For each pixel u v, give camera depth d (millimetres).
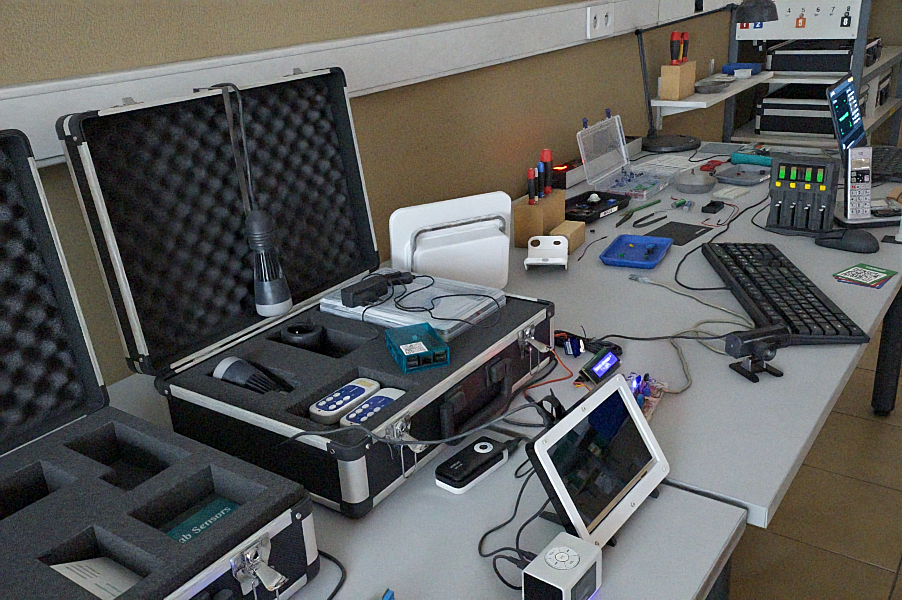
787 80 3331
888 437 2356
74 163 993
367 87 1606
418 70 1724
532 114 2238
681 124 3144
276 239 1186
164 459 901
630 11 2492
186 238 1134
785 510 2077
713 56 3295
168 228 1113
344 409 999
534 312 1201
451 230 1481
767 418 1073
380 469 928
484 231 1491
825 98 3374
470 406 1067
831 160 1665
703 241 1735
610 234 1815
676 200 2032
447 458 1027
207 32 1355
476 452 995
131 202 1066
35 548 735
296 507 789
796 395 1123
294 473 950
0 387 924
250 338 1173
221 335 1164
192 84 1283
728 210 1929
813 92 3525
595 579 782
